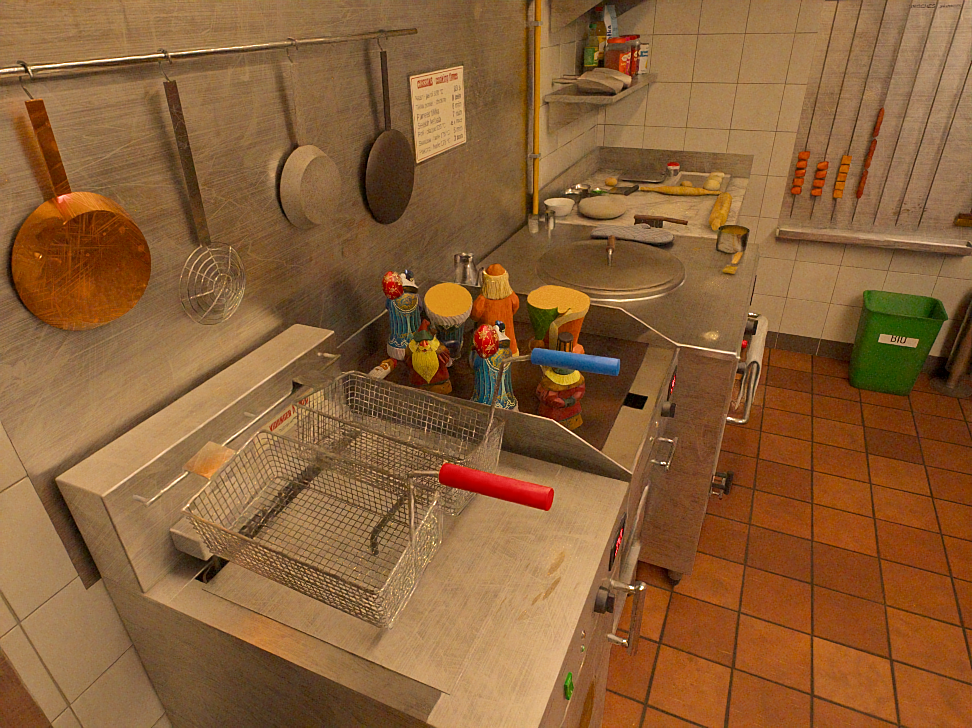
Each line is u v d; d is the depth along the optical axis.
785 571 2.088
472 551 1.015
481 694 0.808
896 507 2.329
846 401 2.941
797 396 2.988
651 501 1.884
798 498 2.388
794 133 2.886
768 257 3.188
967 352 2.863
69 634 0.987
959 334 2.877
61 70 0.796
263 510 1.030
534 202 2.503
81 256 0.850
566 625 0.893
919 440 2.673
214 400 1.067
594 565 0.986
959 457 2.566
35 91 0.799
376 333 1.606
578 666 0.985
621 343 1.618
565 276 1.934
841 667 1.785
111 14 0.869
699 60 2.907
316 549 1.029
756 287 3.281
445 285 1.404
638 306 1.809
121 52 0.892
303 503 1.126
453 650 0.861
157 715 1.189
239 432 1.038
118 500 0.889
